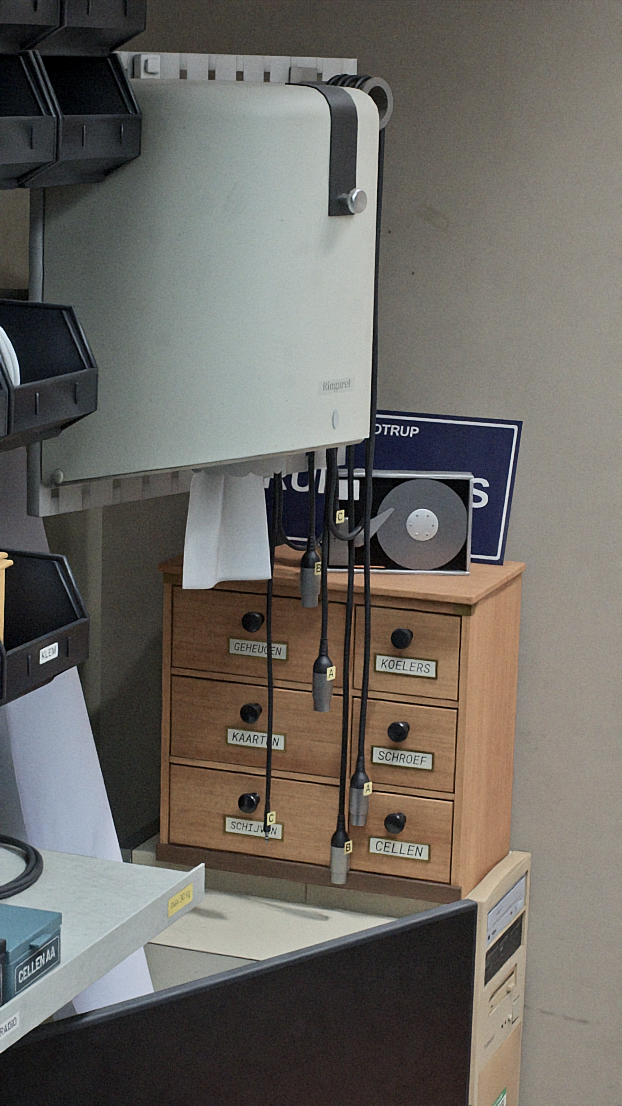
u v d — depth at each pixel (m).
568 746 2.592
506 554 2.582
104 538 2.748
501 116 2.507
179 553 2.717
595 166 2.481
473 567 2.517
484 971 2.478
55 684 2.301
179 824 2.542
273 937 2.413
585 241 2.497
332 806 2.476
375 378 2.348
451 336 2.565
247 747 2.498
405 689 2.427
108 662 2.771
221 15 2.598
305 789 2.484
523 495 2.565
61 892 1.954
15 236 2.488
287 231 1.999
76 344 1.947
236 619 2.481
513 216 2.520
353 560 2.395
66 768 2.295
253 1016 1.966
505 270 2.533
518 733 2.609
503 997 2.567
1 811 2.263
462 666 2.401
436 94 2.528
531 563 2.574
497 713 2.514
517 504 2.569
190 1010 1.917
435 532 2.464
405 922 2.078
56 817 2.290
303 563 2.359
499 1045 2.563
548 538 2.563
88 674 2.748
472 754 2.441
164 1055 1.905
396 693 2.434
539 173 2.503
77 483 2.106
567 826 2.606
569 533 2.554
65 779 2.294
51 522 2.626
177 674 2.535
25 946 1.732
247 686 2.488
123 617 2.755
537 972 2.646
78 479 2.101
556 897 2.624
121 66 1.978
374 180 2.080
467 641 2.395
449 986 2.126
